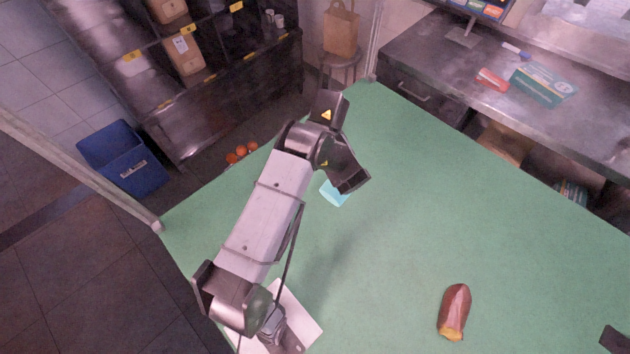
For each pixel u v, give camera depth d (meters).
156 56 1.525
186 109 1.621
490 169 0.956
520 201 0.889
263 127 2.187
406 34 1.251
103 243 1.694
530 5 1.099
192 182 1.921
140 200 1.851
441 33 1.252
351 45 1.609
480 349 0.675
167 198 1.856
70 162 0.556
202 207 0.894
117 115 1.687
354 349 0.679
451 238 0.826
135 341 1.412
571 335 0.688
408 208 0.881
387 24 1.649
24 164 2.025
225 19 1.805
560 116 0.968
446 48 1.191
